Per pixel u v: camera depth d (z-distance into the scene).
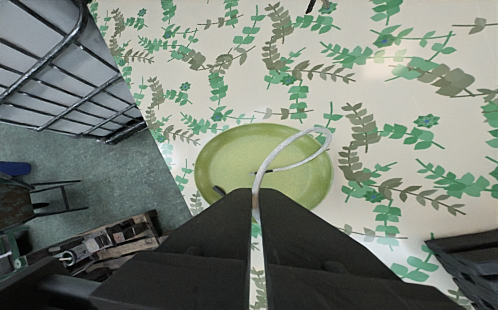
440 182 0.154
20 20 0.477
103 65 0.699
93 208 1.549
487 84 0.145
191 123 0.237
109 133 1.297
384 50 0.169
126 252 1.241
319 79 0.187
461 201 0.149
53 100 0.793
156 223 1.322
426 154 0.157
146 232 1.185
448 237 0.150
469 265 0.123
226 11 0.223
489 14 0.146
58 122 0.957
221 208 0.070
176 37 0.248
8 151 2.030
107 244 0.991
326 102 0.184
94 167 1.553
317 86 0.187
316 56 0.188
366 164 0.172
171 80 0.249
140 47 0.269
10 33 0.498
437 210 0.154
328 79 0.184
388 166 0.166
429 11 0.158
